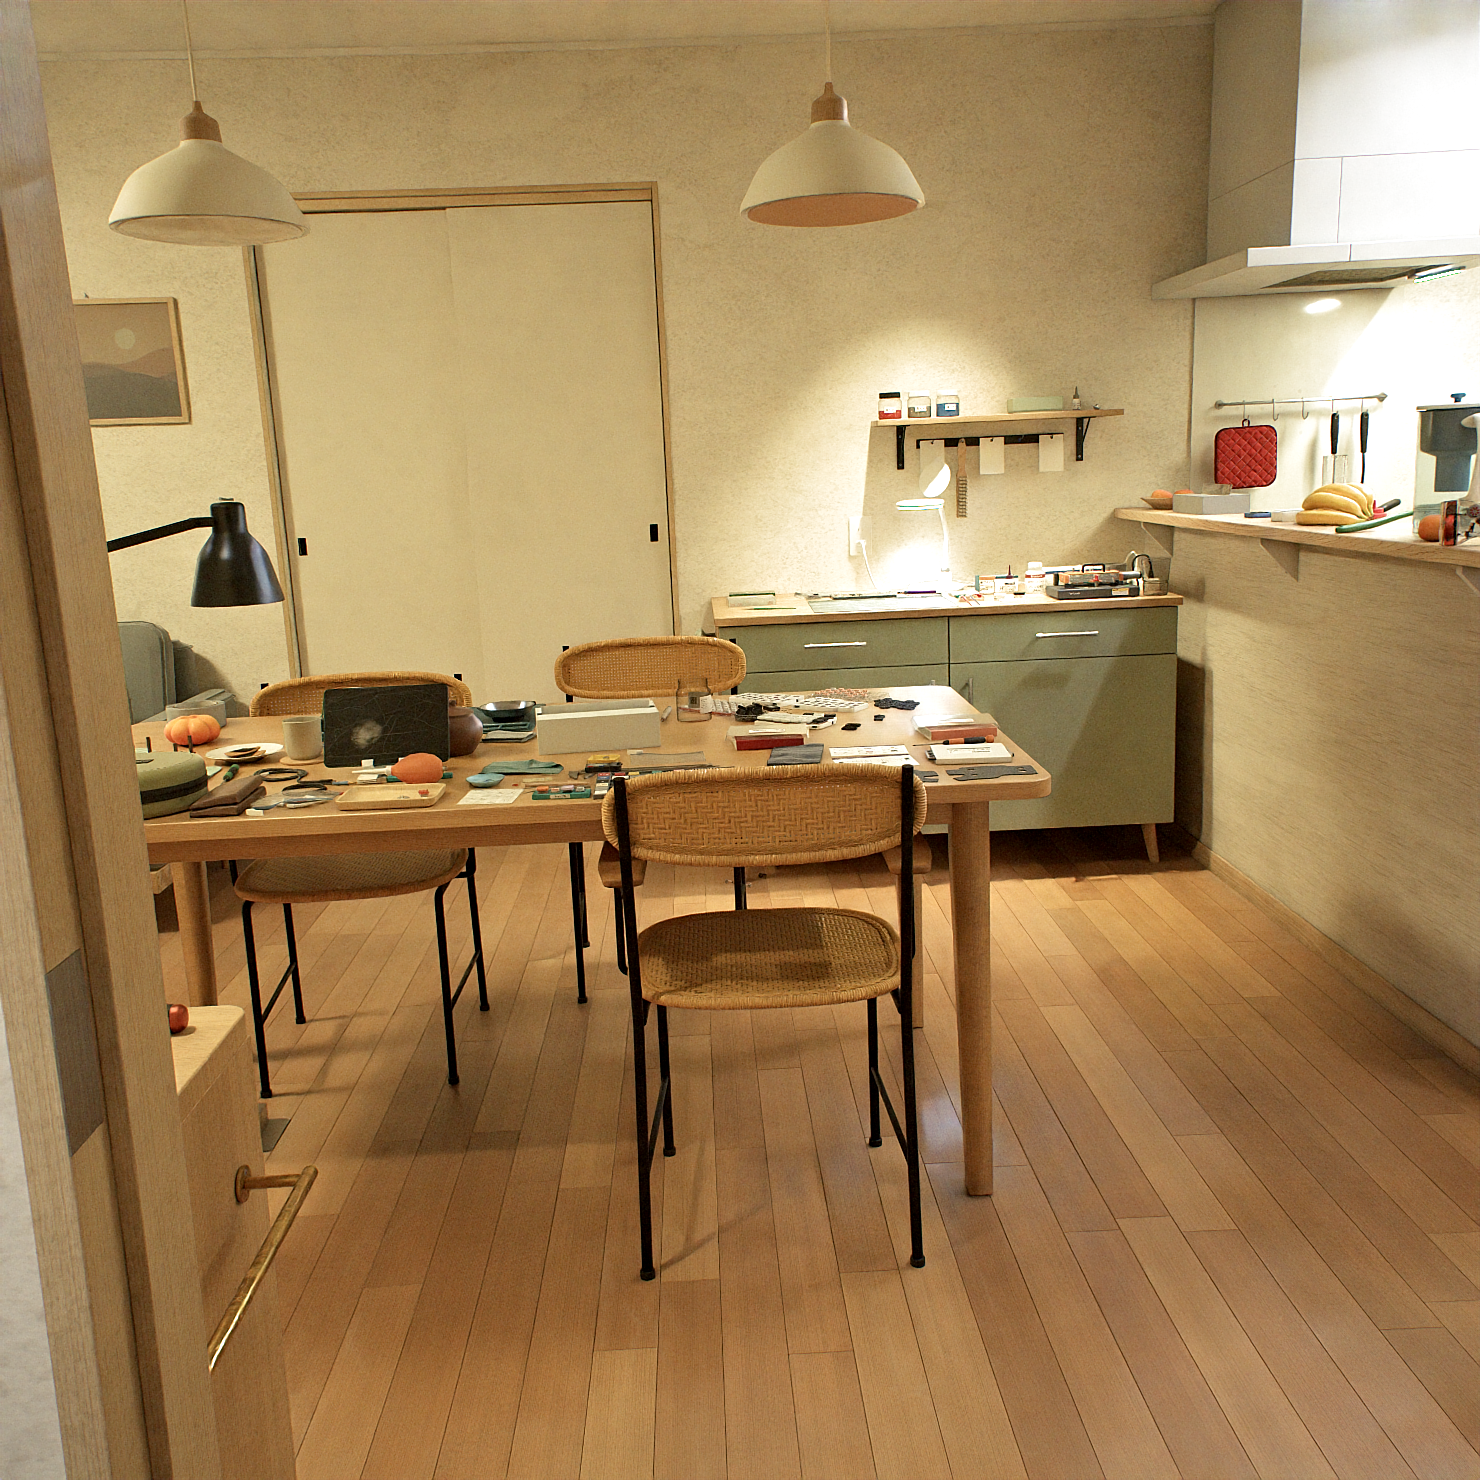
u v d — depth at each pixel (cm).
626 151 418.9
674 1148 250.8
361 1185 245.6
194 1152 100.3
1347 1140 247.3
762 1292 209.2
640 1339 199.5
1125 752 399.4
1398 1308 200.5
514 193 421.5
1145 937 350.1
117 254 419.9
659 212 422.5
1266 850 362.3
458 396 435.8
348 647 449.8
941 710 270.0
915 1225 213.3
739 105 417.5
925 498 441.8
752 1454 176.1
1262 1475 169.8
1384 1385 184.9
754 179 240.4
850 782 199.3
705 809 199.7
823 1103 268.2
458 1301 210.5
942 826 401.9
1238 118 395.6
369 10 378.4
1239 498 382.8
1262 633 358.2
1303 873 340.8
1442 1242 216.1
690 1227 227.4
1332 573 318.0
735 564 443.8
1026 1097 267.4
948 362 433.9
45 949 58.1
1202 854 406.4
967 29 414.8
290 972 308.3
